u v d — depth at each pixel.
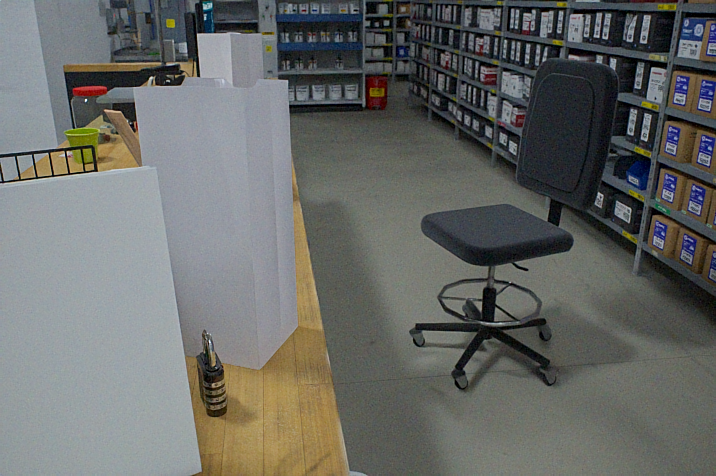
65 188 0.518
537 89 2.507
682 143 2.948
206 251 0.755
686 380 2.459
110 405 0.560
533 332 2.812
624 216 3.474
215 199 0.730
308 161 5.752
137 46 6.028
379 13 10.578
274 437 0.668
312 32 7.937
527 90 4.691
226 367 0.795
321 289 3.230
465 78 6.145
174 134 0.726
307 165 5.615
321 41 8.073
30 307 0.518
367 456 2.054
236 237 0.735
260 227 0.742
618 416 2.248
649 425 2.201
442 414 2.260
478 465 2.014
